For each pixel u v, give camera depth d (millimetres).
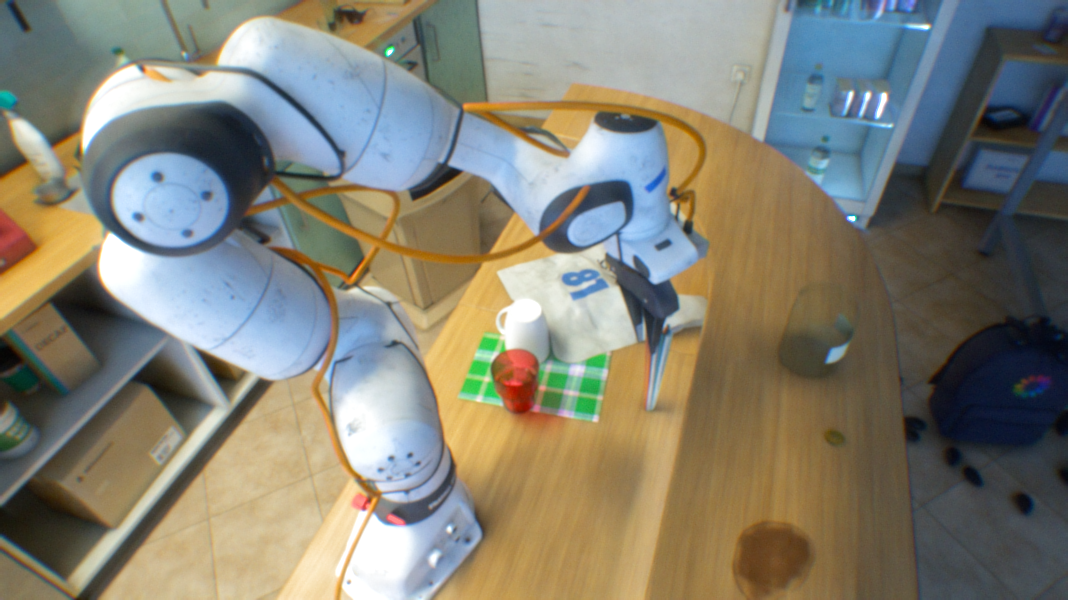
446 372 1133
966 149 2892
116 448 1744
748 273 1065
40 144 1666
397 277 2423
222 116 417
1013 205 2429
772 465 793
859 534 720
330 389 646
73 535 1780
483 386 1102
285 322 551
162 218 398
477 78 3414
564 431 1025
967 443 1960
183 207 400
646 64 3153
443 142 547
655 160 657
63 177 1746
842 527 727
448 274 2464
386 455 598
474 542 884
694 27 2951
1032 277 2188
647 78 3201
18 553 1486
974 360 1793
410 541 808
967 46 2612
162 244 415
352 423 607
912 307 2414
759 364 916
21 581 1487
